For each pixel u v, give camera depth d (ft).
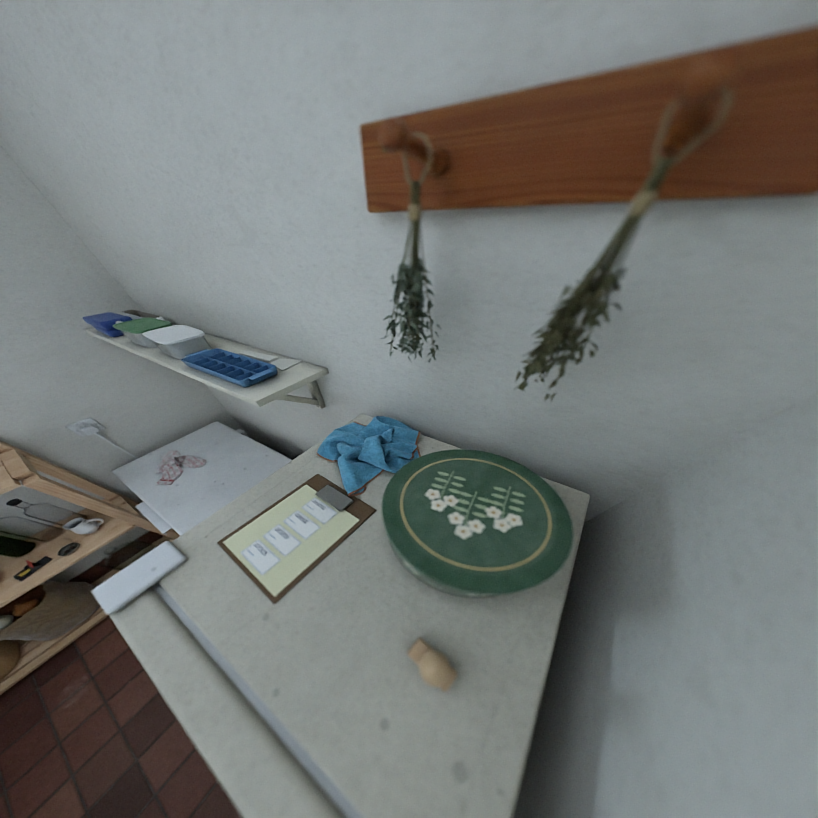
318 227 1.395
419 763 0.846
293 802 0.801
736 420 1.069
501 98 0.745
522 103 0.733
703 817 0.575
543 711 1.261
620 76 0.632
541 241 0.975
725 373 0.981
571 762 0.960
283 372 2.262
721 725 0.634
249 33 0.973
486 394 1.627
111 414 4.014
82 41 1.316
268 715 0.966
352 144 1.057
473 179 0.898
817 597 0.607
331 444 1.969
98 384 3.735
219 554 1.395
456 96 0.829
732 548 0.856
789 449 0.868
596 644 1.183
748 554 0.800
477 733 0.892
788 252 0.727
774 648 0.625
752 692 0.616
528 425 1.638
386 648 1.074
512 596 1.211
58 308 3.136
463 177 0.908
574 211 0.878
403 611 1.174
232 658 1.060
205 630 1.135
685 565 0.984
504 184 0.869
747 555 0.801
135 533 5.208
